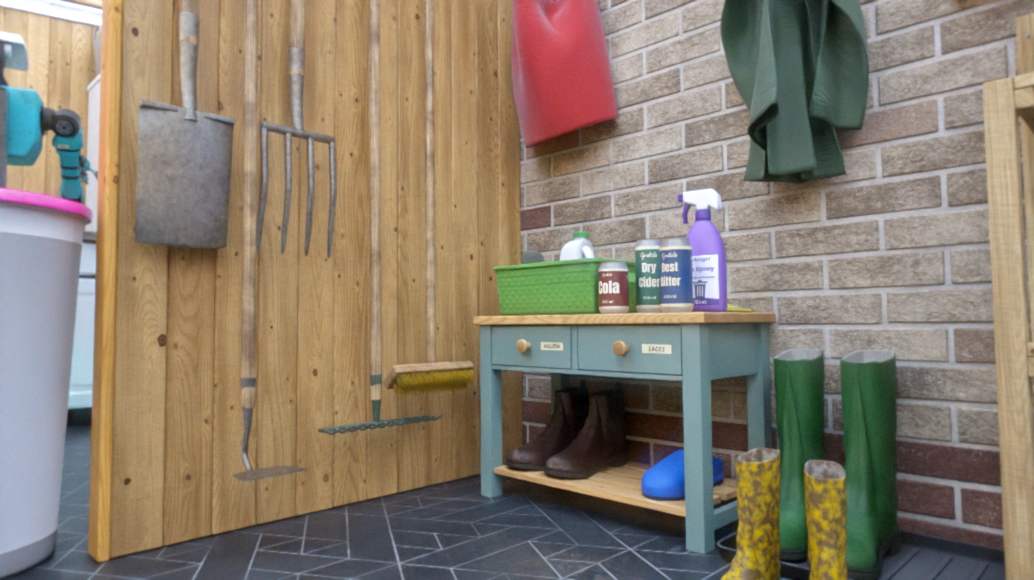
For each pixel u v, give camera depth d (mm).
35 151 2579
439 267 1913
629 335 1438
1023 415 904
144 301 1355
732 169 1652
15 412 1201
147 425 1348
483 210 2047
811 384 1361
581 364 1530
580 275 1590
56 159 3520
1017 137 931
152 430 1355
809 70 1464
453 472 1919
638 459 1816
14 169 3388
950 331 1311
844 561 954
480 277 2025
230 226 1487
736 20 1574
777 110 1346
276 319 1555
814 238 1500
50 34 3525
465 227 1991
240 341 1492
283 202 1580
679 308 1365
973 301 1282
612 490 1490
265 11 1569
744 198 1627
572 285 1611
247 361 1396
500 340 1726
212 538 1418
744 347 1476
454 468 1920
